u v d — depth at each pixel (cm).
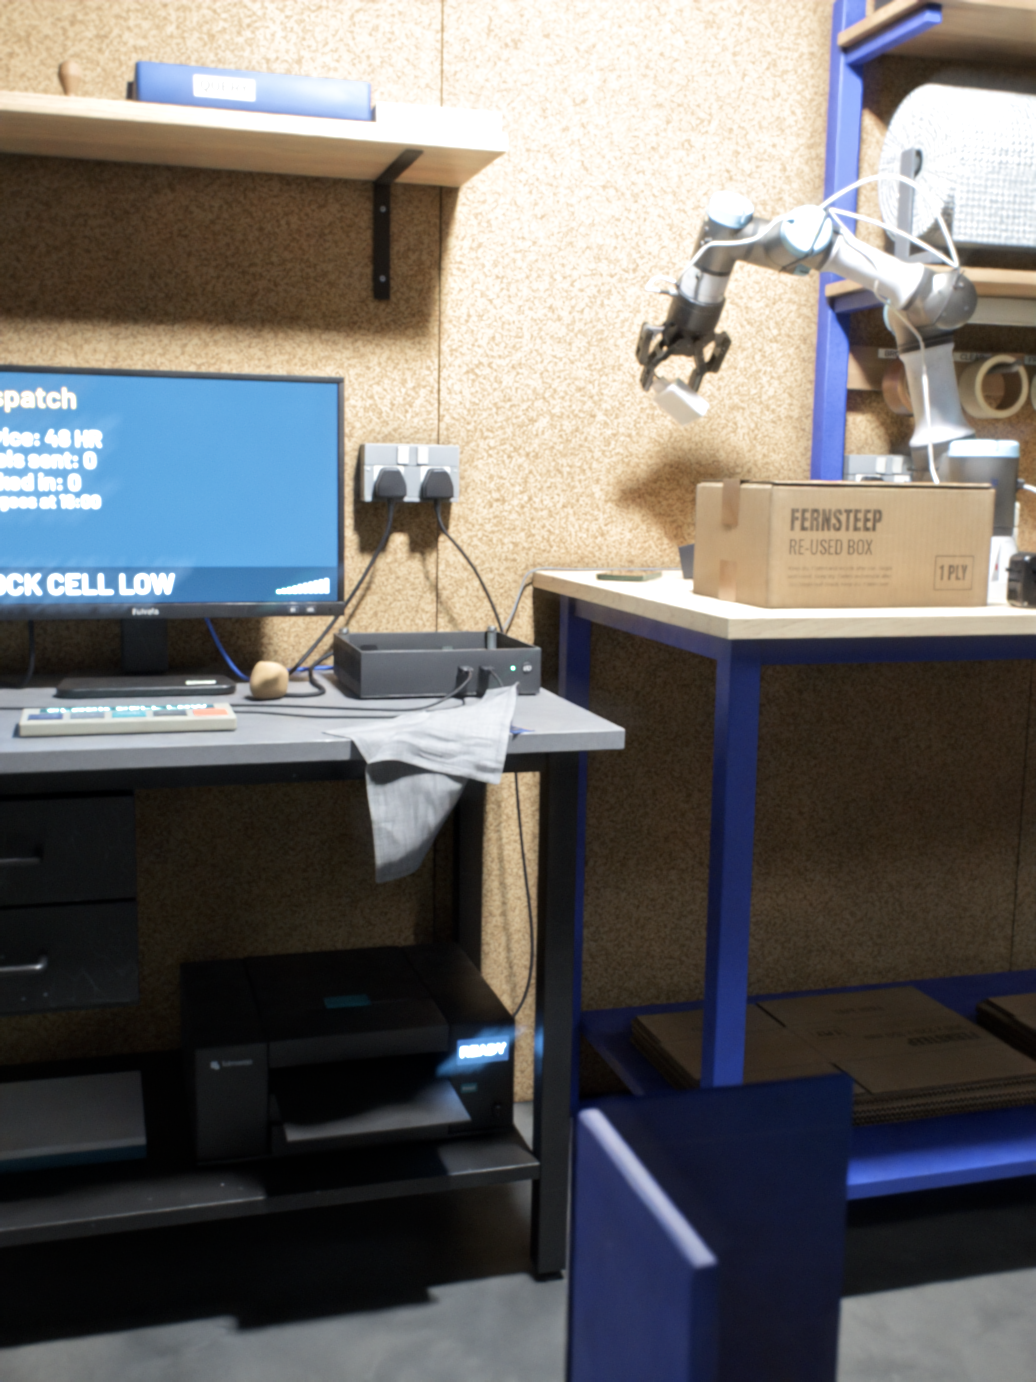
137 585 191.5
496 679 187.6
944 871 257.8
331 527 197.7
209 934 221.6
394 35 209.3
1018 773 259.1
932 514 171.1
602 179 221.2
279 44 205.1
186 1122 194.2
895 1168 184.8
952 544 172.5
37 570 187.7
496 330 220.1
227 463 192.4
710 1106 16.9
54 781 161.2
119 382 187.0
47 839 161.0
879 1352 173.8
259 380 192.0
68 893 162.5
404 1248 195.2
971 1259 194.9
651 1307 14.3
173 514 191.5
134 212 203.0
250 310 209.4
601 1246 15.7
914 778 253.1
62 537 187.9
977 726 255.1
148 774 164.0
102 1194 174.6
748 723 166.8
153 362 206.7
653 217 224.4
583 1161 16.2
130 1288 184.5
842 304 226.7
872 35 216.1
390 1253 193.8
